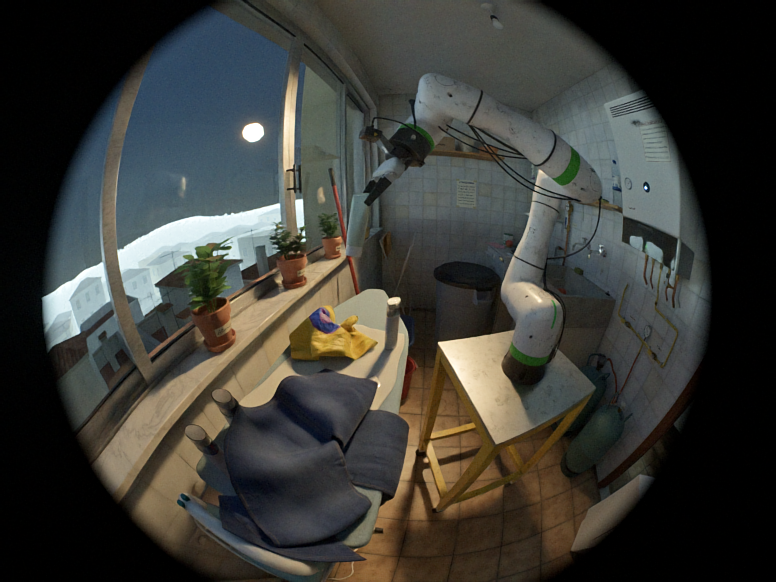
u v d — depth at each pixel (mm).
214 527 81
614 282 877
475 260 2445
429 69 1239
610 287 925
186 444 285
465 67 1078
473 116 352
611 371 792
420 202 2325
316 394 423
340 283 1326
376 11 432
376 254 2326
